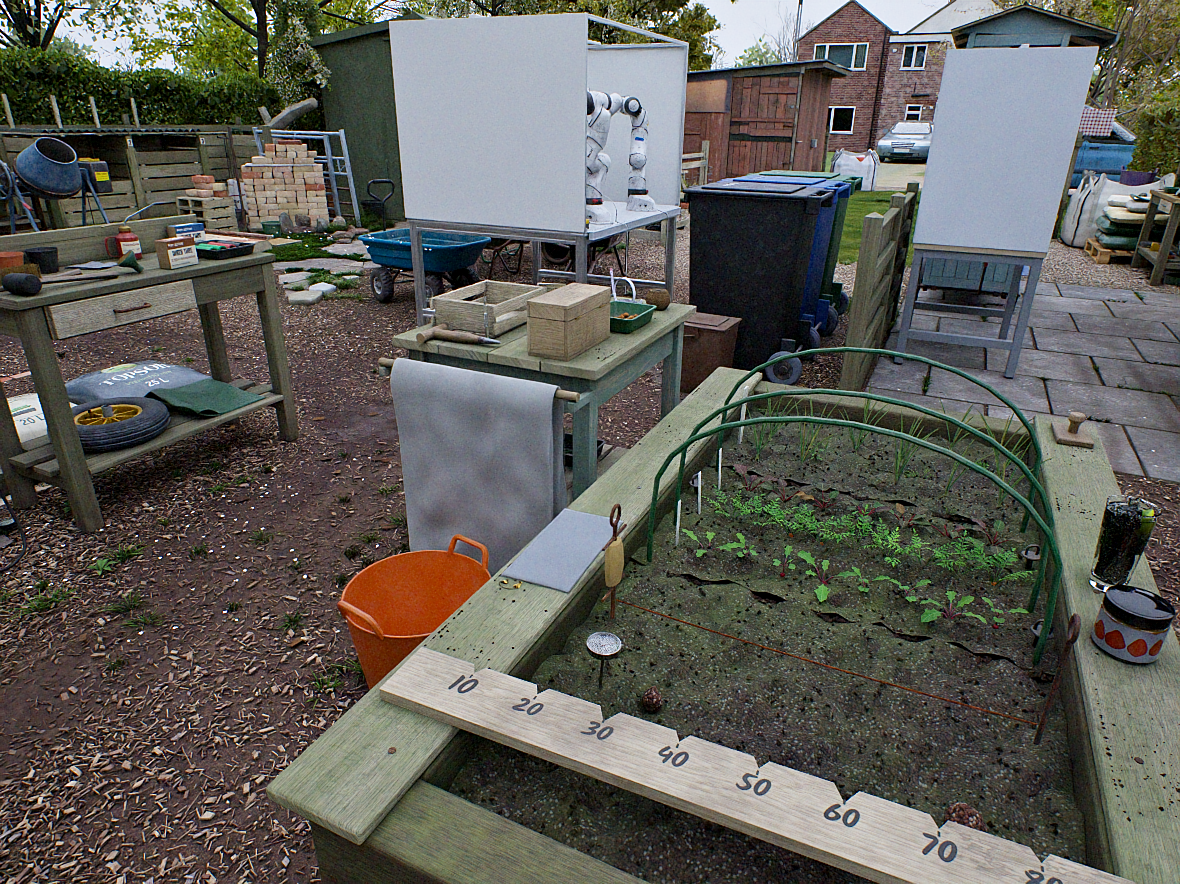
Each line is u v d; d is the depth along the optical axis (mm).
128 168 9673
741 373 2328
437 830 847
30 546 2476
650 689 1103
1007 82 3780
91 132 9113
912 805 955
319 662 1982
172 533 2591
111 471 2988
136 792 1591
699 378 3899
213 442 3313
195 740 1738
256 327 5061
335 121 10125
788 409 2231
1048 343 5000
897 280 5107
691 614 1321
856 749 1038
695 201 3943
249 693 1881
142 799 1586
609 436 3437
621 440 3398
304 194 9128
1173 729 978
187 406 2950
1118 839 826
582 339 1880
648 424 3579
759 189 3843
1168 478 3099
